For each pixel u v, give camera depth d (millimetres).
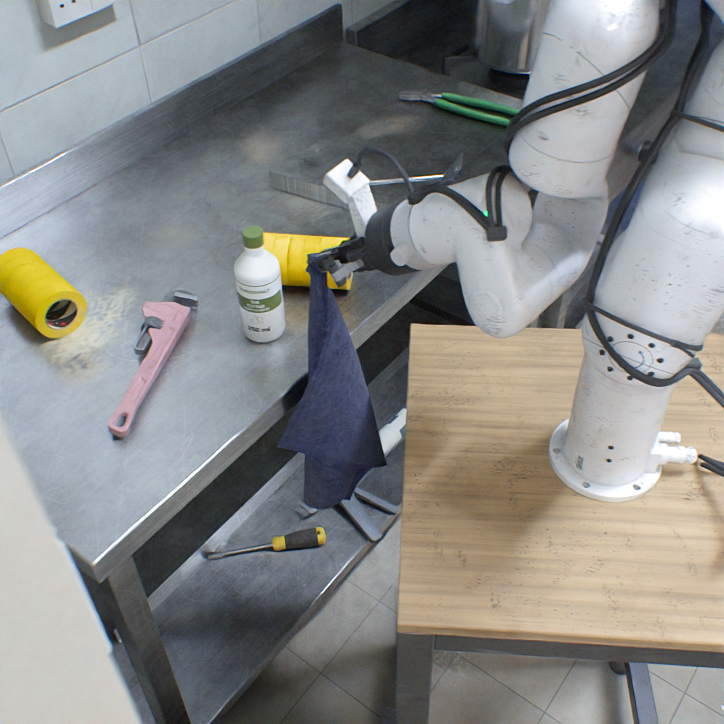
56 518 991
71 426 1091
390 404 1966
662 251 654
